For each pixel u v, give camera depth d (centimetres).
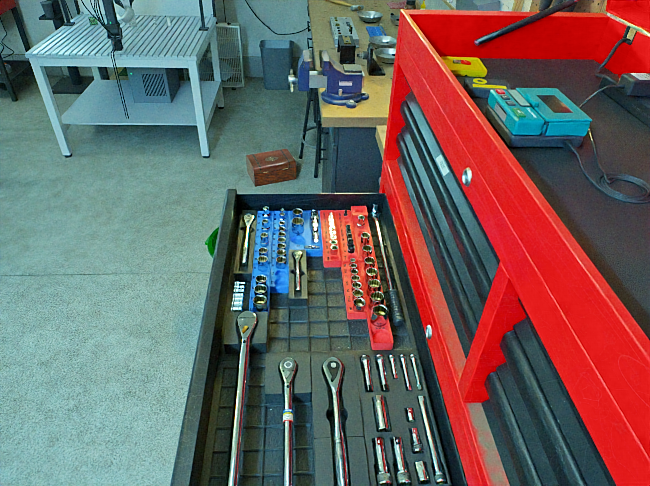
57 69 444.4
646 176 70.6
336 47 242.0
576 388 41.5
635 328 35.1
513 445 58.2
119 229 270.9
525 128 73.5
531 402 53.5
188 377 196.2
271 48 410.3
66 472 165.1
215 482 76.3
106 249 257.1
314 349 97.3
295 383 86.9
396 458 76.9
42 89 301.2
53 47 295.9
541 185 67.8
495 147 57.6
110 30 284.5
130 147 345.4
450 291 81.0
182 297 231.2
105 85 372.6
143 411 183.8
